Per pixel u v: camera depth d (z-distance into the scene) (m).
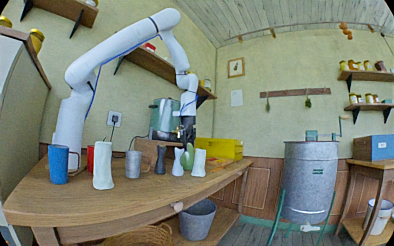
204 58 1.467
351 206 0.415
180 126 0.710
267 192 1.037
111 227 0.174
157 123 0.651
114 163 0.460
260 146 1.190
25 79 0.108
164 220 0.880
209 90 1.253
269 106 1.143
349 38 0.419
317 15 0.660
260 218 0.996
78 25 0.359
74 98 0.261
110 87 0.606
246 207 1.123
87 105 0.295
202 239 0.642
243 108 1.378
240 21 1.184
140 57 0.660
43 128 0.299
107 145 0.238
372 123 0.417
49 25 0.219
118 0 0.519
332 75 0.759
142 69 0.782
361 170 0.371
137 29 0.316
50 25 0.224
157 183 0.338
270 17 0.996
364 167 0.342
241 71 1.453
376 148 0.259
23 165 0.125
